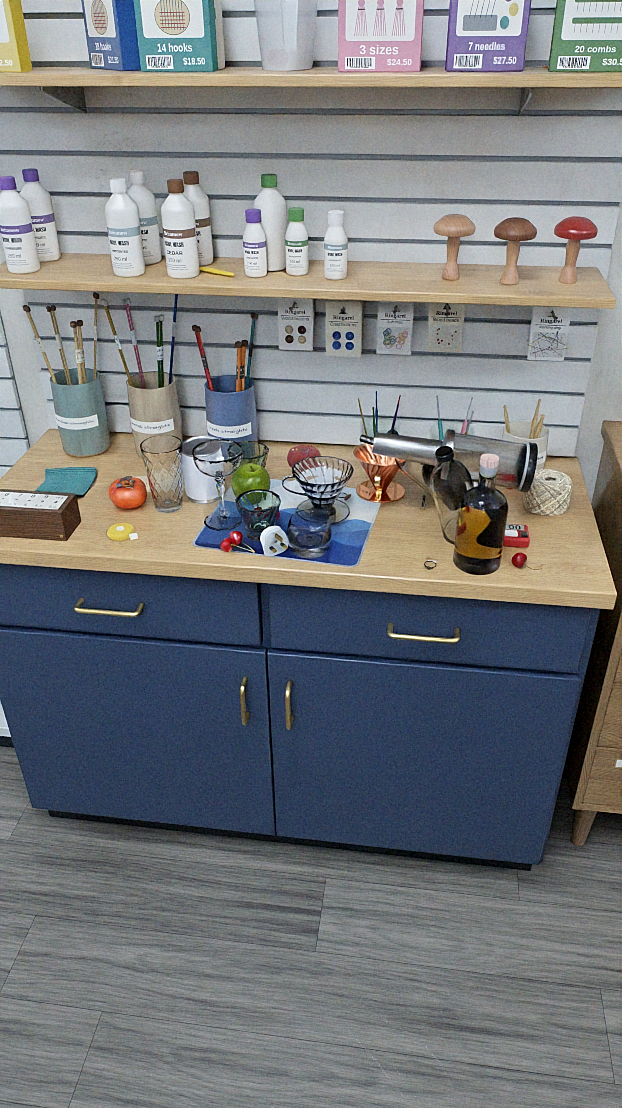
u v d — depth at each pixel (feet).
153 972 5.582
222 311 5.628
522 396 5.621
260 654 5.144
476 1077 5.017
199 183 5.152
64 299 5.693
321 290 4.723
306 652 5.138
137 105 4.956
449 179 4.942
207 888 6.118
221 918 5.914
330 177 5.027
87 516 5.204
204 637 5.131
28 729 5.839
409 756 5.458
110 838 6.497
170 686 5.408
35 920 5.910
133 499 5.177
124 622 5.155
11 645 5.403
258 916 5.925
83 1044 5.193
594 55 4.063
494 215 5.017
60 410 5.714
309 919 5.903
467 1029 5.255
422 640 4.751
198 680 5.343
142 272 4.995
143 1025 5.289
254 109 4.918
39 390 6.180
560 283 4.789
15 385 6.159
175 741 5.695
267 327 5.602
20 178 5.286
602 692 5.349
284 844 6.439
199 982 5.522
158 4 4.189
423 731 5.315
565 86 4.013
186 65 4.329
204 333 5.688
